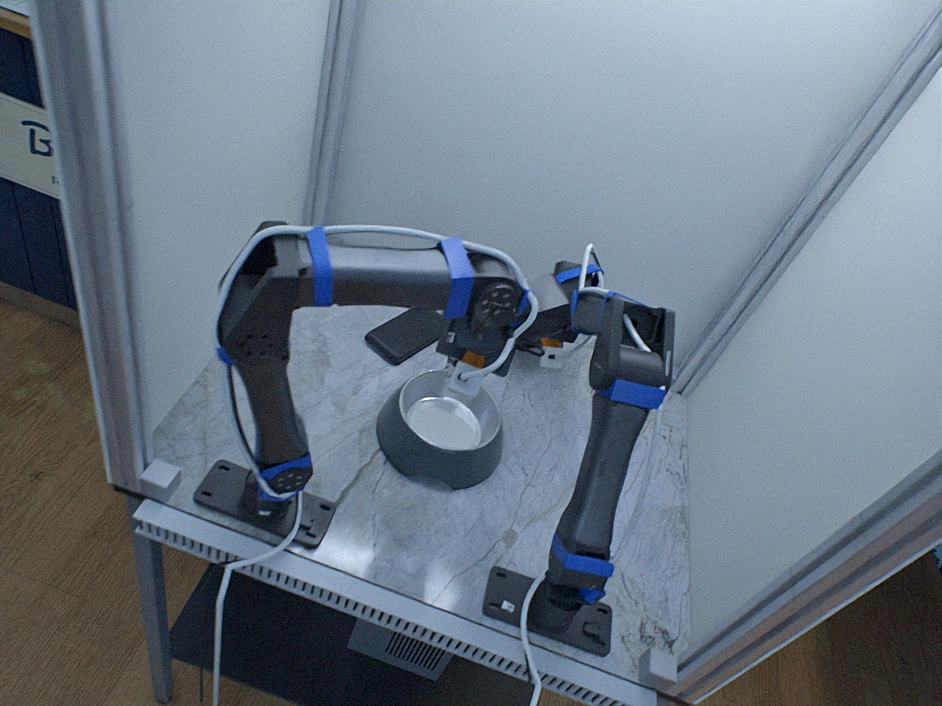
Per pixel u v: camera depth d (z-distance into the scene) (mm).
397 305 707
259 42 854
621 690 903
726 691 1929
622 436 834
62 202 604
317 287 642
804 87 988
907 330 761
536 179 1183
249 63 849
